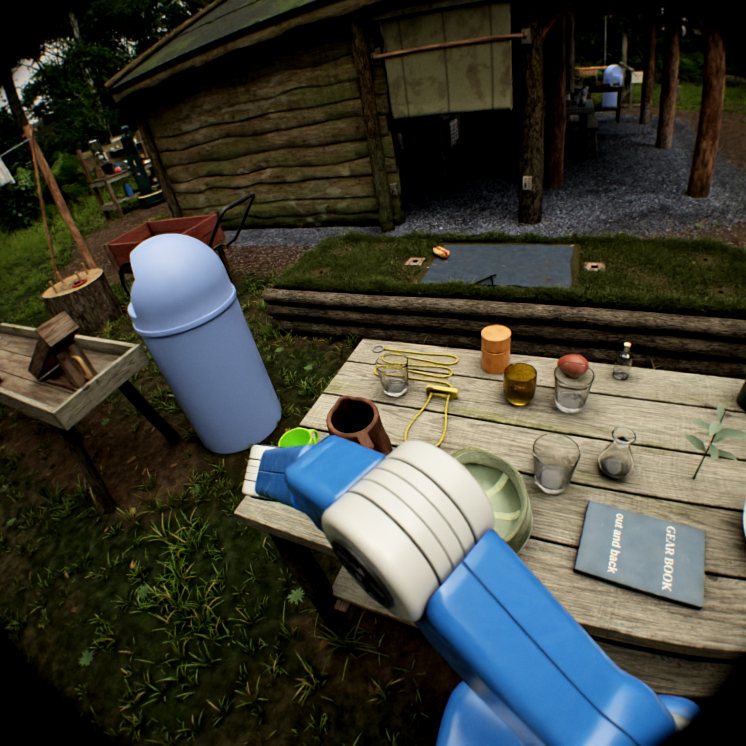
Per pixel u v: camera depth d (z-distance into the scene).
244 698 1.181
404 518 0.257
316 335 2.886
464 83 3.332
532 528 0.757
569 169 5.401
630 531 0.700
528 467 0.869
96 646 1.348
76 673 1.261
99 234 6.955
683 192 4.168
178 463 2.078
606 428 0.915
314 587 1.097
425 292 2.377
